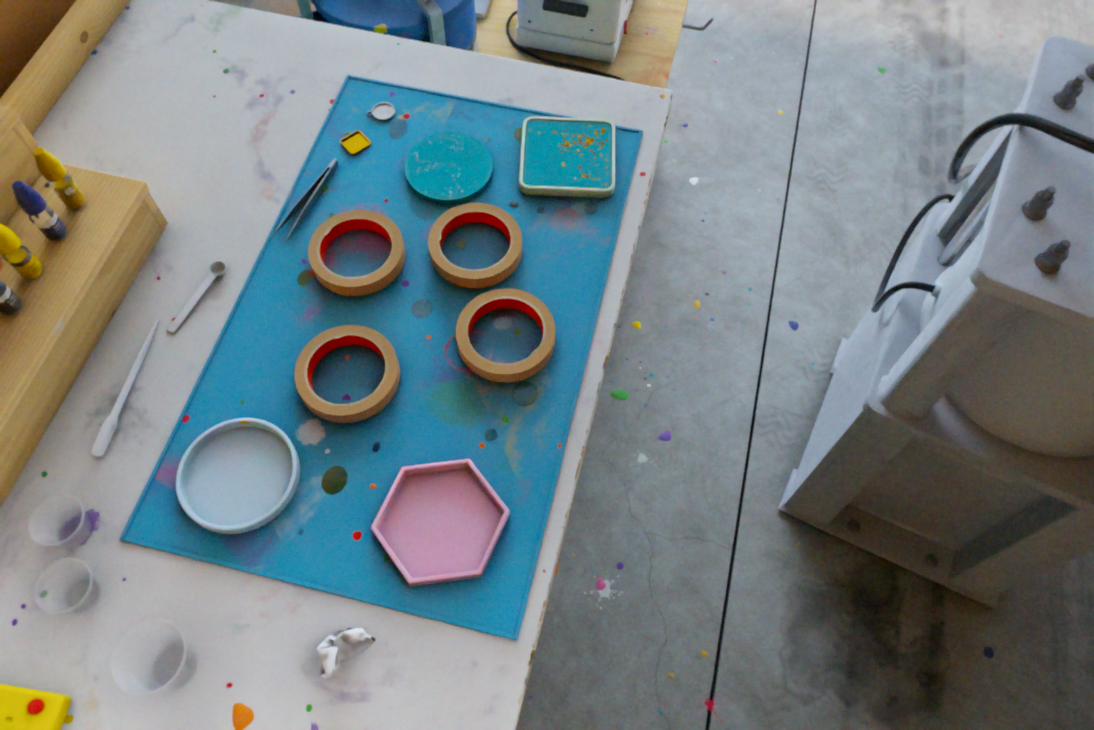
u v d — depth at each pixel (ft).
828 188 6.879
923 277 4.522
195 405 2.703
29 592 2.421
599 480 5.655
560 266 2.979
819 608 5.273
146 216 2.918
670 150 7.049
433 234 2.963
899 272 5.068
